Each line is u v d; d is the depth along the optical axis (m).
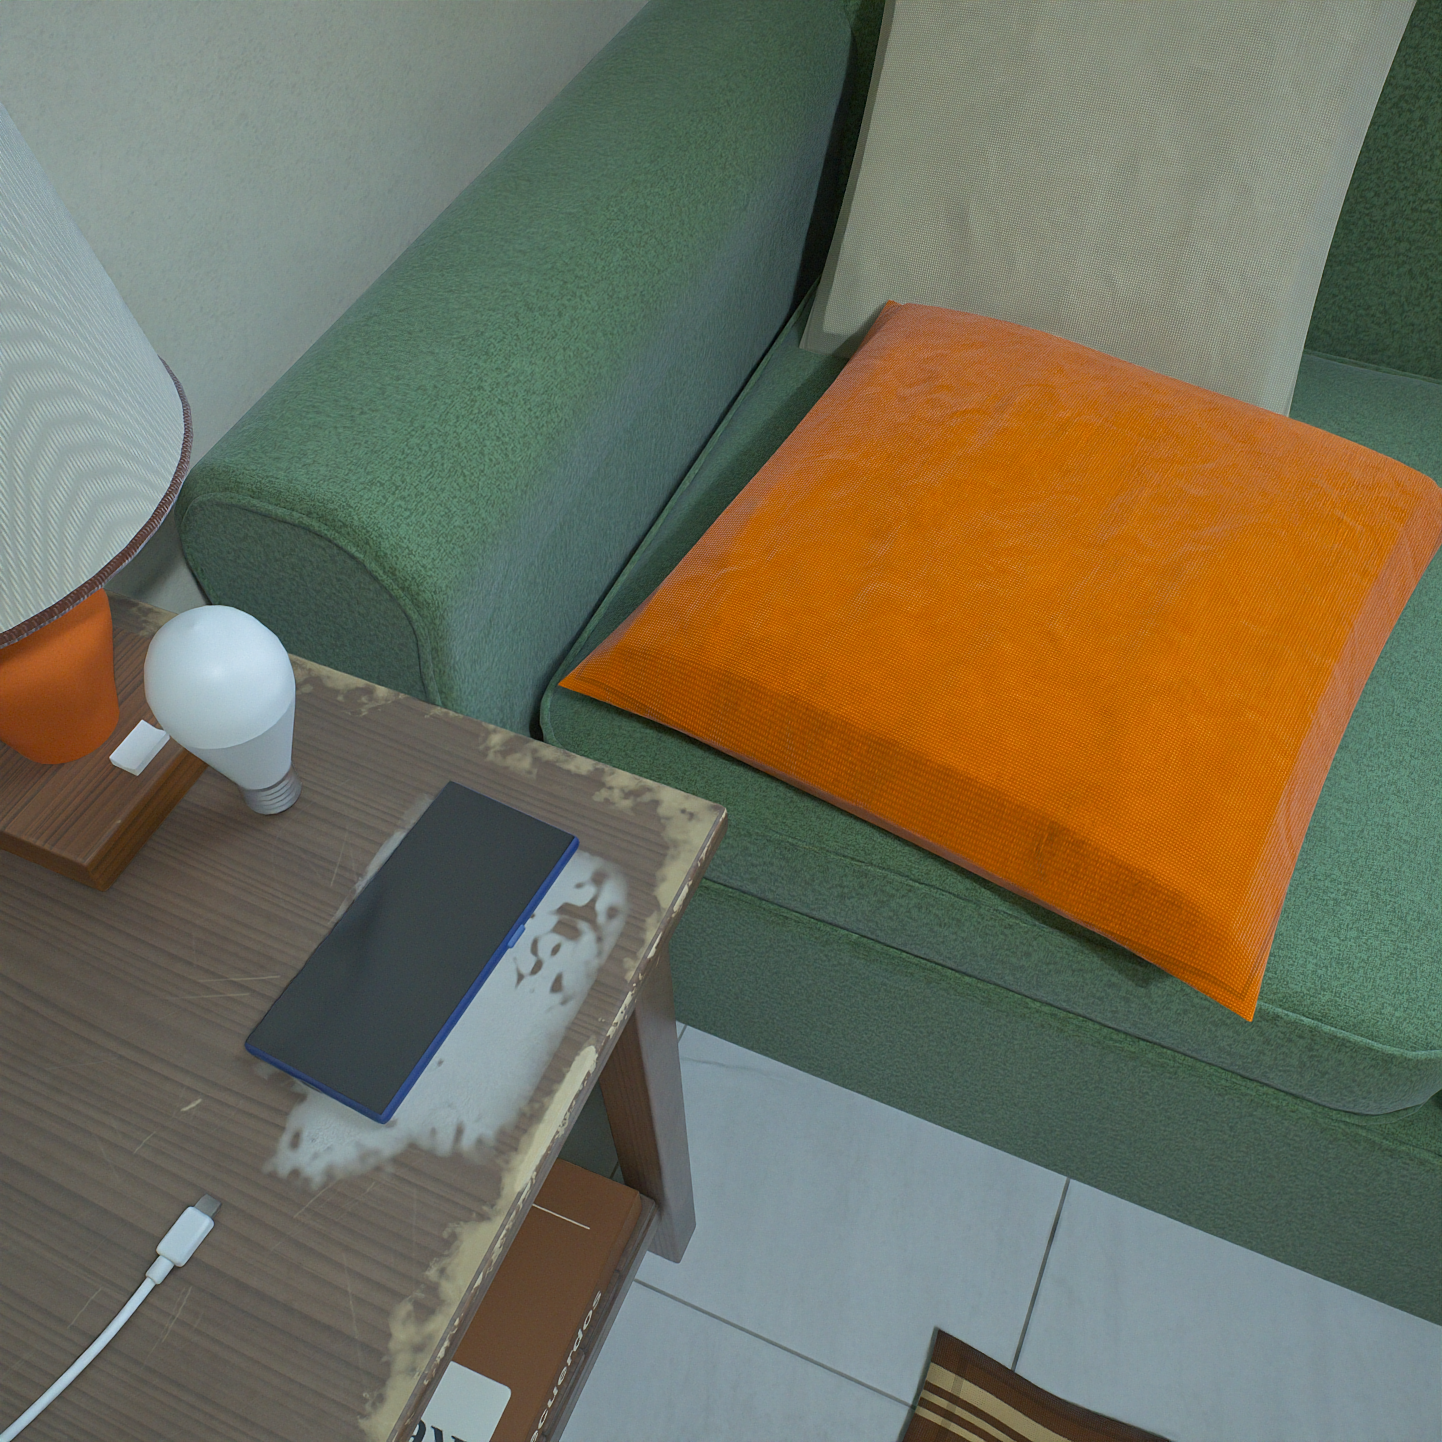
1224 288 0.911
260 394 0.902
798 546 0.767
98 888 0.633
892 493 0.779
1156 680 0.699
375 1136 0.564
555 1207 0.919
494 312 0.800
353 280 0.956
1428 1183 0.801
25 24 0.661
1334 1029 0.722
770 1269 1.061
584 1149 1.121
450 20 0.968
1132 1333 1.028
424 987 0.594
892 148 0.967
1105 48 0.896
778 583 0.755
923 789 0.707
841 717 0.716
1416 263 1.014
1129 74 0.895
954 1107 0.985
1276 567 0.744
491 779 0.671
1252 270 0.905
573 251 0.841
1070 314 0.944
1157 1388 1.005
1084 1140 0.940
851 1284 1.053
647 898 0.629
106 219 0.742
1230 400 0.847
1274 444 0.810
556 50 1.108
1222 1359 1.016
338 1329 0.519
